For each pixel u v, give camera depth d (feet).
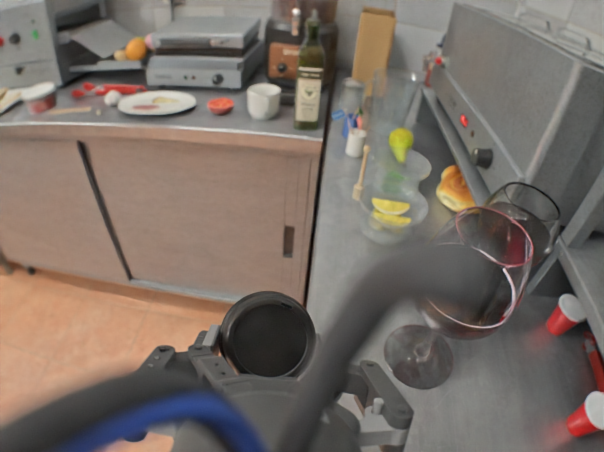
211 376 0.511
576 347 1.431
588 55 1.289
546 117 1.199
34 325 4.236
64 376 3.793
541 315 1.571
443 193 2.134
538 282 1.589
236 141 2.731
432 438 1.125
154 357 0.559
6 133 2.761
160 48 3.075
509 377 1.315
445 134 2.230
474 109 1.872
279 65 3.064
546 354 1.402
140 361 4.144
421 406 1.217
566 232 1.385
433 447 1.100
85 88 3.235
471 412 1.201
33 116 2.783
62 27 3.409
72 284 4.870
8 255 4.352
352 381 0.636
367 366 0.636
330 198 2.110
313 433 0.185
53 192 3.368
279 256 3.828
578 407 1.114
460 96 2.077
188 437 0.321
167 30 3.037
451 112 2.235
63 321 4.376
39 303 4.519
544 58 1.193
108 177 3.263
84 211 3.529
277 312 0.726
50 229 3.808
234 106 3.015
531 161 1.310
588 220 1.256
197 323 4.679
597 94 1.034
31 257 4.290
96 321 4.470
